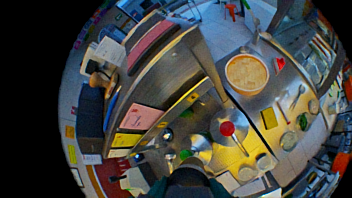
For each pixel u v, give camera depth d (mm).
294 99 339
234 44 1487
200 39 107
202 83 172
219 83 258
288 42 368
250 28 1368
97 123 120
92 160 459
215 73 206
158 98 152
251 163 362
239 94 431
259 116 388
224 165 390
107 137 124
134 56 97
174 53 100
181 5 1186
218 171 393
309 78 285
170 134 476
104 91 186
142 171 432
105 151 137
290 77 357
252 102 407
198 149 284
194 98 201
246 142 380
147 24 108
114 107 117
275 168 983
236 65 408
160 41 91
